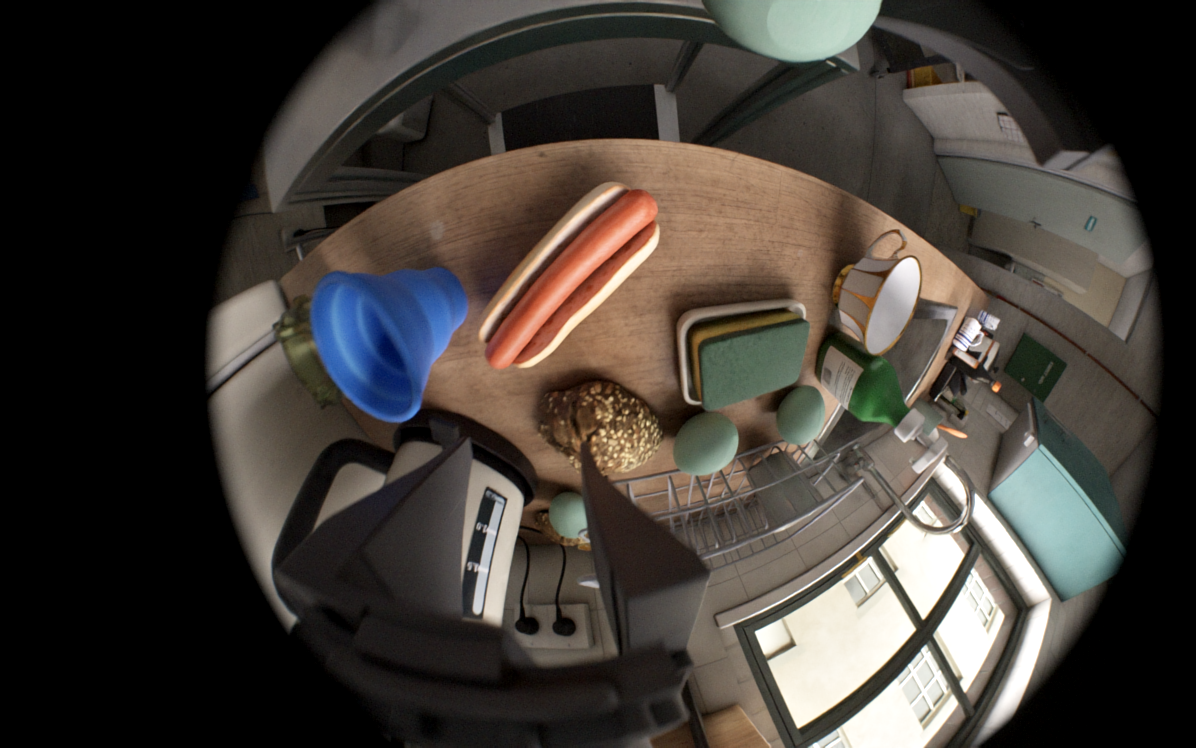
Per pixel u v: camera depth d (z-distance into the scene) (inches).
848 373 7.60
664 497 12.85
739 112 9.71
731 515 16.71
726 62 18.95
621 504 2.31
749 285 6.52
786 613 12.39
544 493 9.58
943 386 22.38
